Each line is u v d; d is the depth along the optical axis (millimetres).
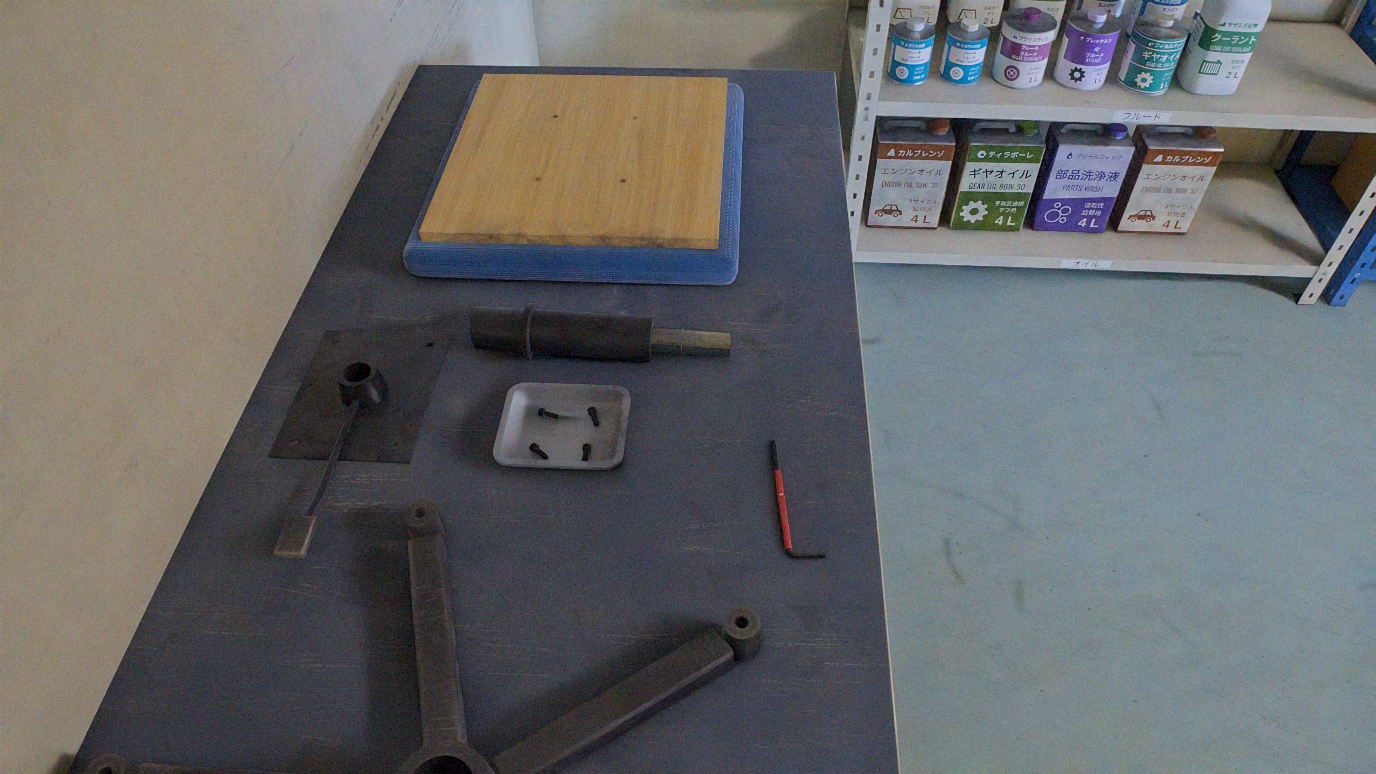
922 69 1979
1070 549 1823
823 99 1431
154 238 841
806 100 1429
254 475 950
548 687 794
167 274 864
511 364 1053
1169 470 1951
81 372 751
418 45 1512
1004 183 2198
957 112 1968
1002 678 1644
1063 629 1707
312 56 1140
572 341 1022
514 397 995
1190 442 2001
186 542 895
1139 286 2344
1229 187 2427
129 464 817
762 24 2305
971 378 2134
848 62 2365
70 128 726
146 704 784
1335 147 2457
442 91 1458
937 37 2148
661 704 766
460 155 1230
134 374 820
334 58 1202
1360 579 1768
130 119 799
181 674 803
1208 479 1934
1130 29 2121
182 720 775
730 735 765
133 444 822
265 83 1029
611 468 932
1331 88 1997
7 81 658
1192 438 2009
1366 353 2180
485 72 1496
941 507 1894
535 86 1347
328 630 831
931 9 2080
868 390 2112
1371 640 1681
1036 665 1660
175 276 876
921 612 1734
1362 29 2179
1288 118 1929
